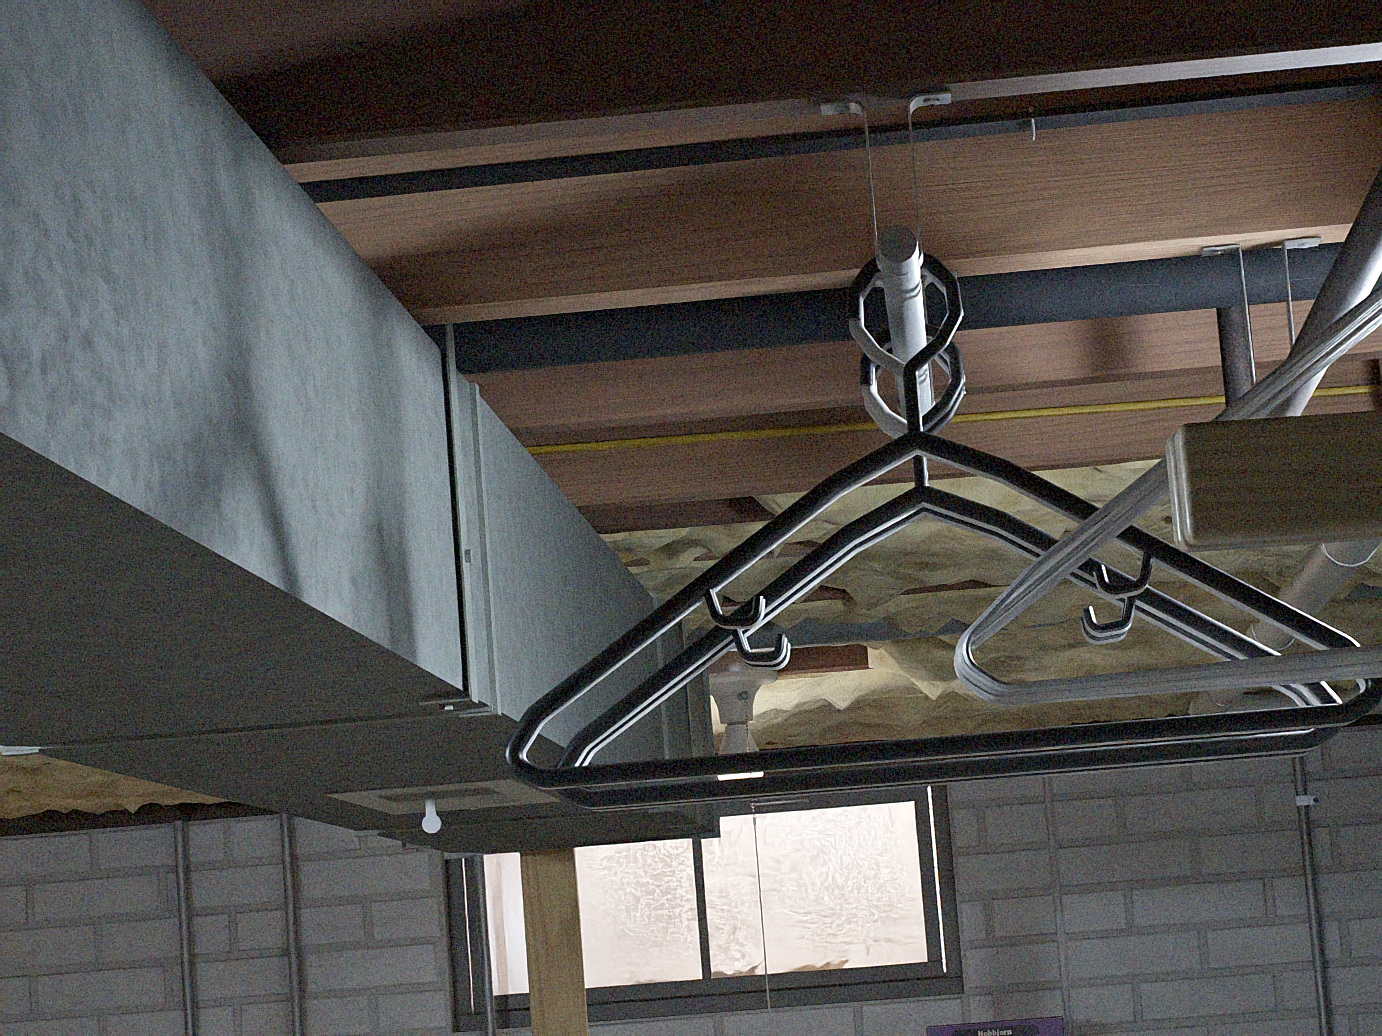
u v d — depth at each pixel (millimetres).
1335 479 841
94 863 5780
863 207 1980
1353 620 4172
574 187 1996
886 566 3275
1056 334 2371
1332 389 2747
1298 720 1583
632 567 3206
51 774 5026
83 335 1170
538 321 2191
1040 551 1806
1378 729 5626
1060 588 3614
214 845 5762
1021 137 1977
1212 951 5601
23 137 1114
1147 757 1765
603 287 1986
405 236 2000
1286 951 5591
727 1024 5651
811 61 1576
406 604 1818
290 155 1610
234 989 5727
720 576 1617
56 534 1271
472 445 2138
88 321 1178
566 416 2393
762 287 1992
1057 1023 5398
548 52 1587
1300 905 5599
